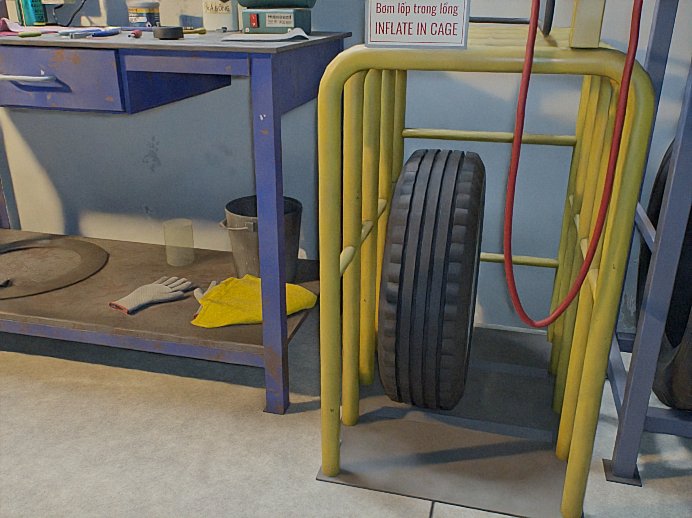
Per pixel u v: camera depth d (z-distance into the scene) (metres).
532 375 1.750
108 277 1.919
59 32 1.497
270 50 1.248
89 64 1.365
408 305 1.292
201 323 1.646
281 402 1.575
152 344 1.613
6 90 1.437
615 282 1.078
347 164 1.307
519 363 1.809
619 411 1.409
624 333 1.695
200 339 1.575
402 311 1.298
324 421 1.331
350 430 1.524
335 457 1.362
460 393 1.441
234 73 1.307
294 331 1.626
